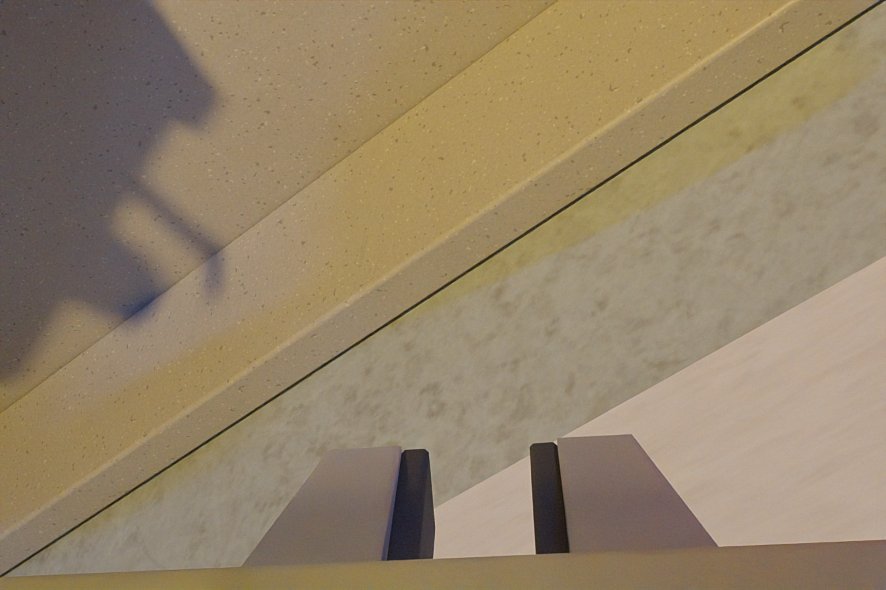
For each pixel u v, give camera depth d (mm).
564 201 401
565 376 380
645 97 375
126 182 455
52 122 431
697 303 360
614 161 390
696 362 352
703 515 332
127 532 487
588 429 367
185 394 462
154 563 469
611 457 94
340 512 89
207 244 482
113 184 455
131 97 427
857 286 330
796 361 332
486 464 386
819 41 368
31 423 522
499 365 398
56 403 515
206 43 414
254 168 457
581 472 92
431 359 418
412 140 436
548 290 397
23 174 446
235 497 454
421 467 97
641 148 388
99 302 499
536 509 89
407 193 426
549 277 399
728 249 360
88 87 422
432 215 414
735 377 342
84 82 420
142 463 478
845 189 343
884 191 335
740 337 346
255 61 422
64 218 464
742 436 334
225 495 458
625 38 389
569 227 402
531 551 363
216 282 477
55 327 507
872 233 333
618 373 368
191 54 417
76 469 488
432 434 405
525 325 398
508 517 373
